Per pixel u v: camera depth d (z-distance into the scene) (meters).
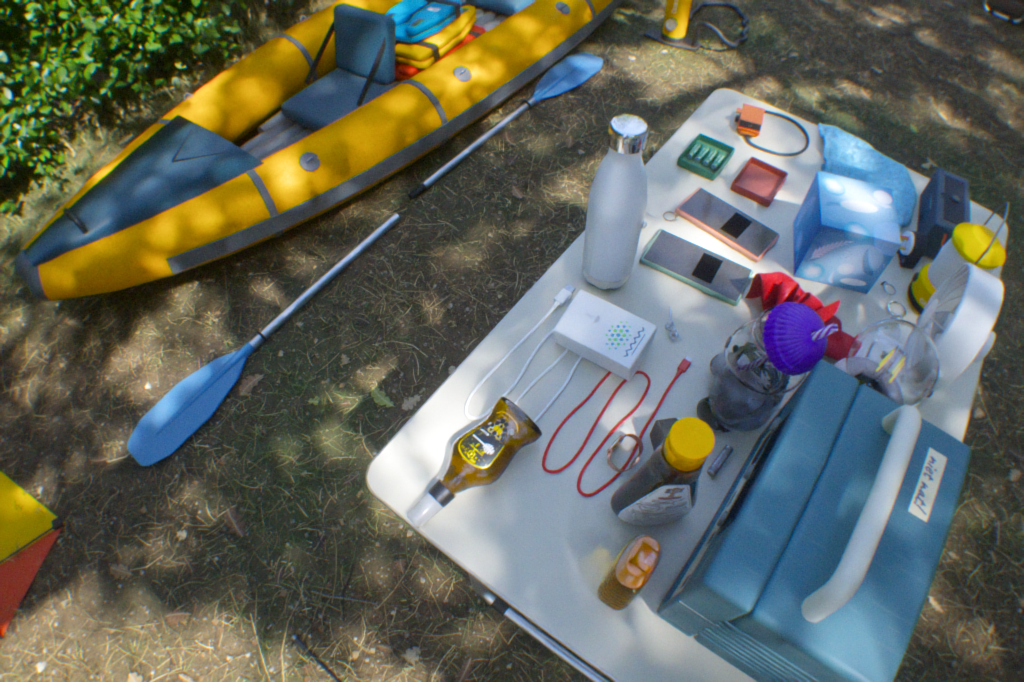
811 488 0.446
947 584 1.159
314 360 1.602
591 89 2.257
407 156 1.879
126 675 1.146
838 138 0.970
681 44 2.428
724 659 0.523
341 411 1.514
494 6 2.482
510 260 1.771
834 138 0.973
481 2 2.509
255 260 1.831
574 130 2.115
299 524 1.347
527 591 0.592
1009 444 1.334
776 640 0.399
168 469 1.436
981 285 0.534
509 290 1.707
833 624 0.384
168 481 1.417
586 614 0.575
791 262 0.820
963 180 0.816
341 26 2.035
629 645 0.554
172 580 1.273
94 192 1.630
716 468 0.643
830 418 0.478
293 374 1.567
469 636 1.192
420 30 2.101
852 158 0.929
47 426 1.521
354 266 1.790
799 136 0.986
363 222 1.896
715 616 0.447
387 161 1.829
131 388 1.581
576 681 1.128
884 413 0.477
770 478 0.453
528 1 2.462
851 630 0.380
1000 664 1.039
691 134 0.993
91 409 1.548
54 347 1.677
